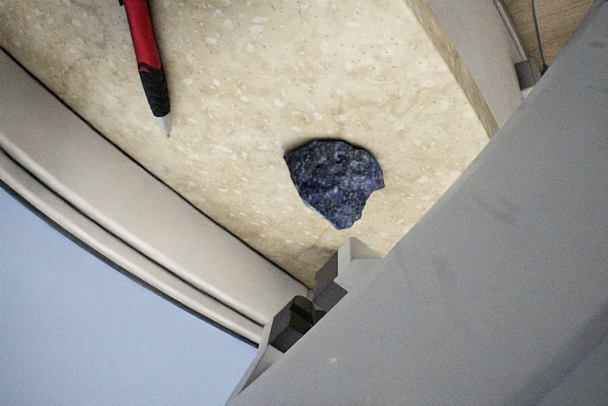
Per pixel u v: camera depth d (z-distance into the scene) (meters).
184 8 0.166
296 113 0.205
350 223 0.205
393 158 0.215
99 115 0.241
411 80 0.172
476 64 0.369
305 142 0.221
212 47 0.181
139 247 0.266
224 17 0.166
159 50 0.189
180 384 0.282
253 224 0.306
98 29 0.183
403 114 0.189
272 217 0.291
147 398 0.258
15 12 0.177
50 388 0.206
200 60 0.189
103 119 0.244
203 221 0.305
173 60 0.193
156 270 0.277
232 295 0.309
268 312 0.332
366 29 0.157
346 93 0.187
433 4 0.309
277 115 0.209
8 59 0.205
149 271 0.272
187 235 0.292
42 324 0.216
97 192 0.245
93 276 0.254
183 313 0.302
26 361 0.199
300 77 0.186
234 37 0.174
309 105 0.199
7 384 0.184
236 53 0.182
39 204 0.223
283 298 0.349
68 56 0.202
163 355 0.279
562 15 0.748
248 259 0.330
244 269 0.324
